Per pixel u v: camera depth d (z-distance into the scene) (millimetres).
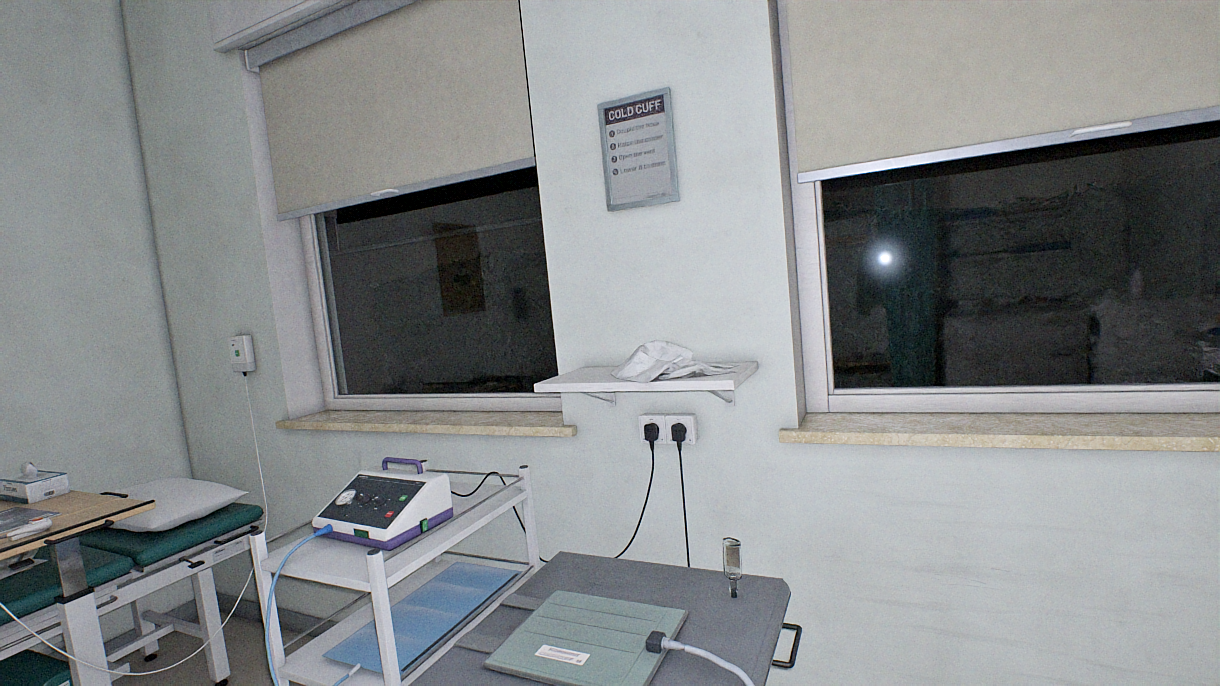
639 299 1650
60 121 2339
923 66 1333
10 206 2188
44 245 2277
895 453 1411
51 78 2317
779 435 1492
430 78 1930
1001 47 1266
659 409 1664
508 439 1905
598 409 1749
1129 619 1245
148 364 2594
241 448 2537
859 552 1474
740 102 1468
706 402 1601
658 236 1603
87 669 1647
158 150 2544
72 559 1638
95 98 2452
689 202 1555
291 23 2104
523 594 1449
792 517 1537
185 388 2669
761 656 1131
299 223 2456
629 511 1745
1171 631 1215
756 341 1523
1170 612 1212
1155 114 1168
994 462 1323
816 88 1436
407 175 2021
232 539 2141
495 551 1986
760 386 1533
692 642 1189
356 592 2323
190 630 2202
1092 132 1211
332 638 1539
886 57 1363
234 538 2148
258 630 2552
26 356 2212
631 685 1059
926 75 1333
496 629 1304
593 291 1709
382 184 2074
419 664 1331
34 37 2271
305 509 2397
